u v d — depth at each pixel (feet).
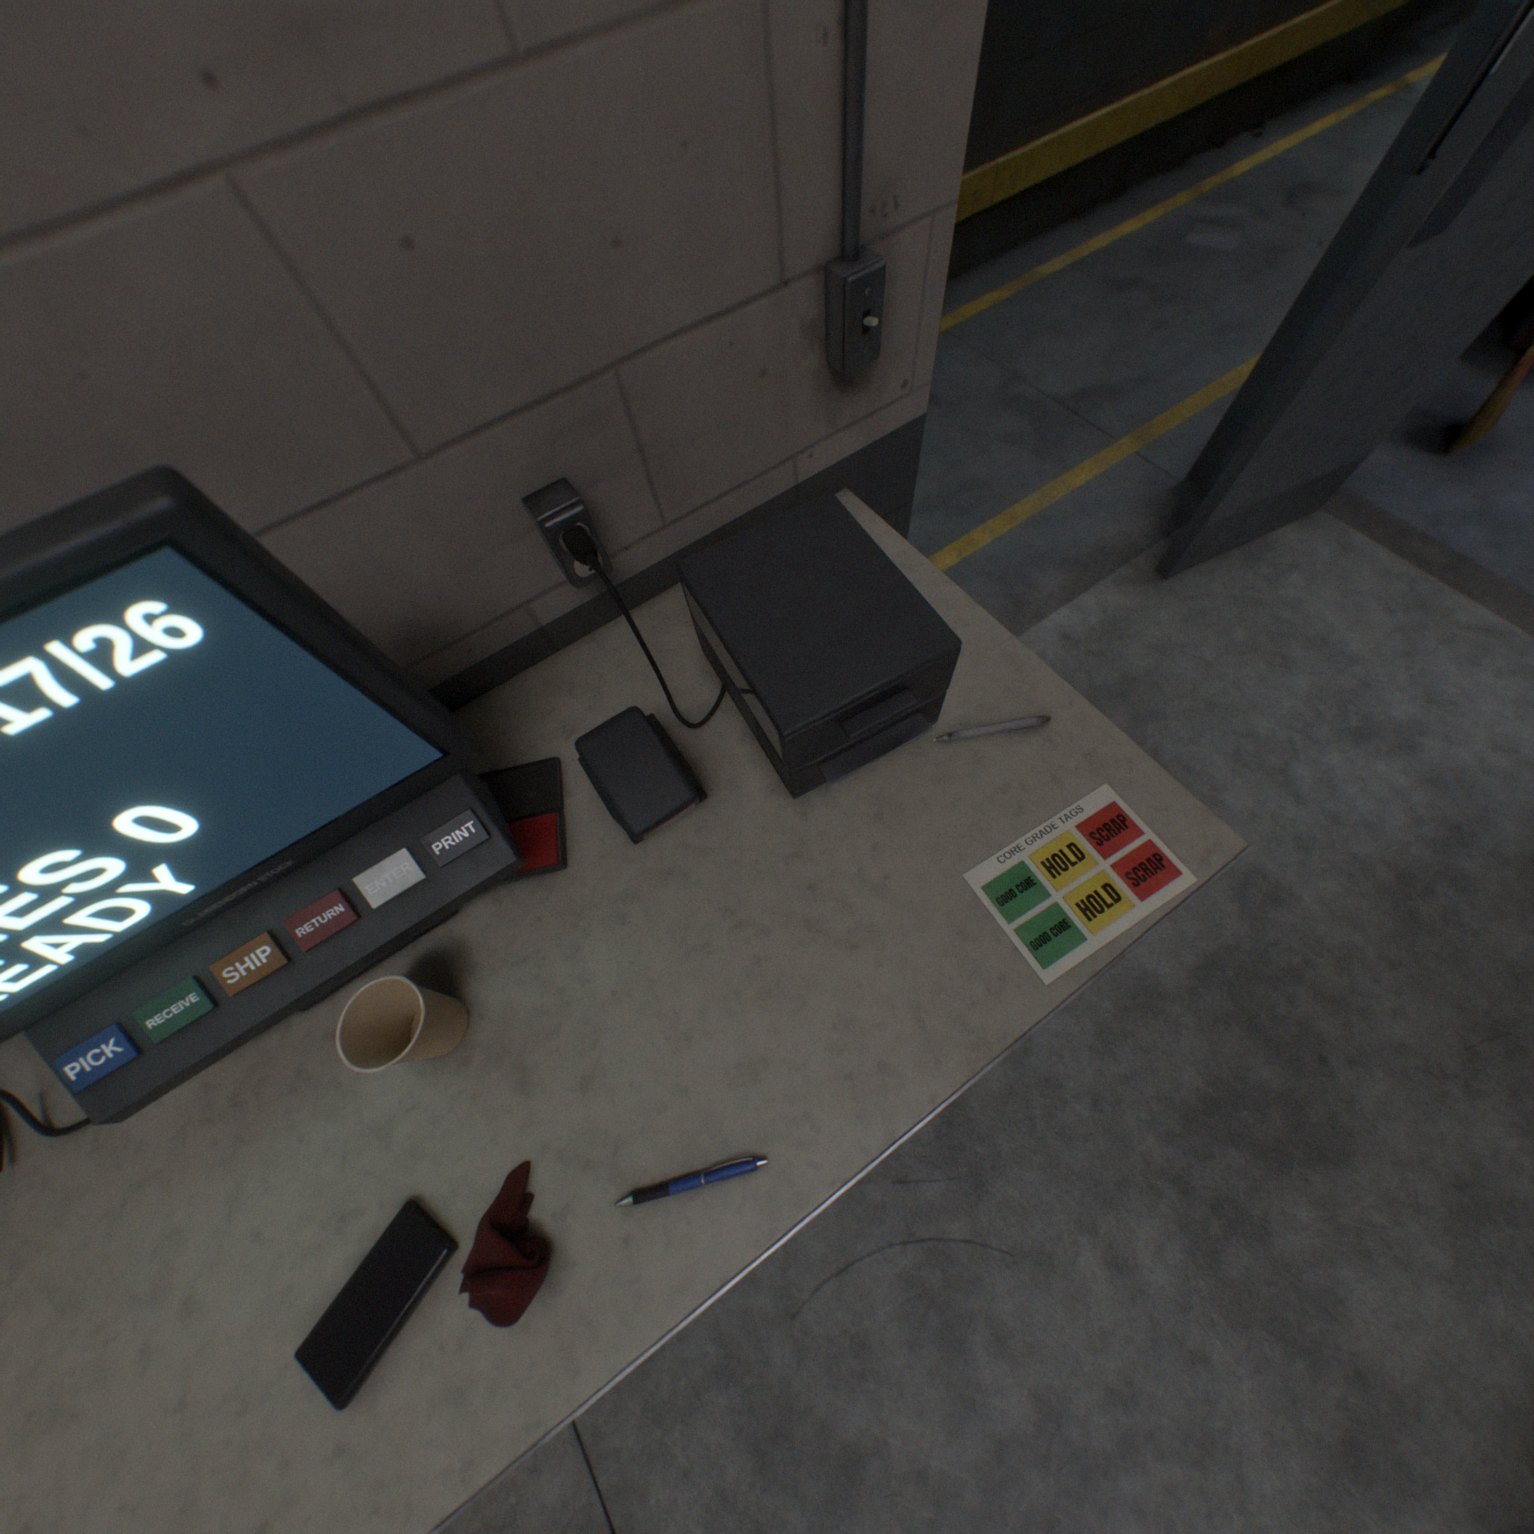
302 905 1.792
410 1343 1.681
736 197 1.790
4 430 1.310
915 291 2.396
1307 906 4.883
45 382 1.293
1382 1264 3.910
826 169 1.876
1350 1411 3.635
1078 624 6.239
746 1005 1.991
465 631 2.355
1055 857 2.114
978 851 2.151
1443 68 4.071
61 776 1.213
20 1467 1.634
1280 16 9.042
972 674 2.471
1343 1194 4.079
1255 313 8.182
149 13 1.056
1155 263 8.865
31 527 0.988
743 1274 1.690
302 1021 2.085
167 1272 1.800
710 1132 1.843
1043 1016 1.908
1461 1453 3.525
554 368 1.847
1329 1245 3.971
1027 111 7.855
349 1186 1.858
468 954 2.140
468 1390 1.628
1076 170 8.968
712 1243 1.723
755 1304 4.079
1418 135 4.308
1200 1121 4.319
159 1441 1.634
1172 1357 3.801
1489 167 3.473
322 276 1.416
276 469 1.635
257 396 1.505
